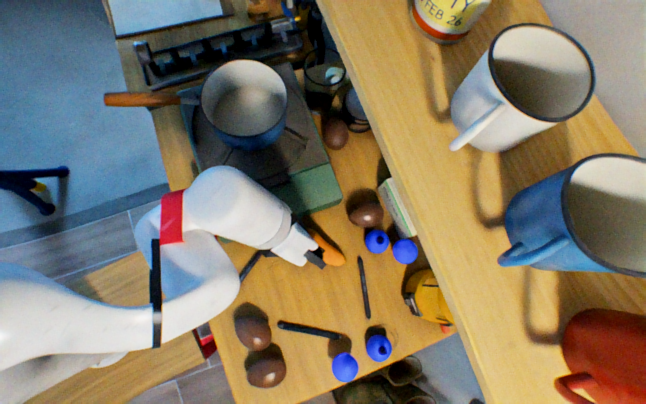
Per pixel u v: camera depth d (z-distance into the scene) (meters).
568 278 0.298
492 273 0.292
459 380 0.998
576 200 0.299
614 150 0.337
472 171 0.313
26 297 0.255
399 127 0.317
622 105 0.348
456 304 0.282
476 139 0.305
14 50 1.664
